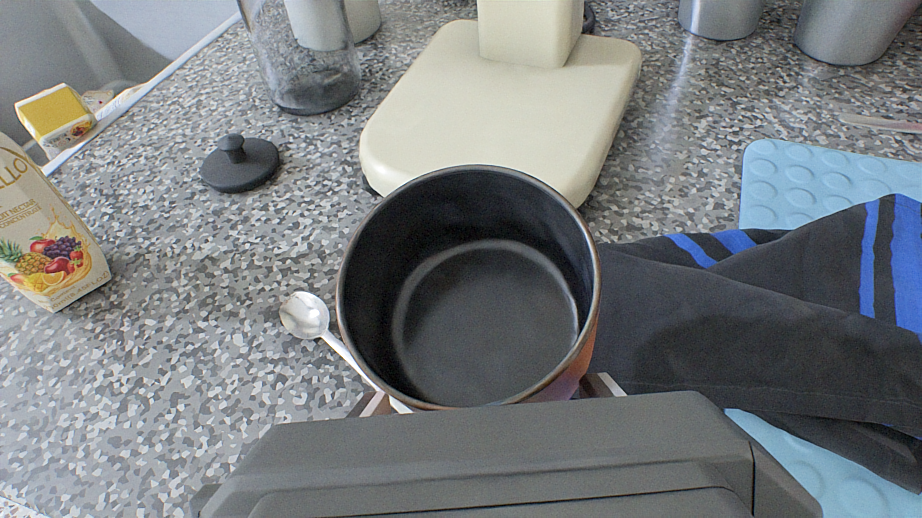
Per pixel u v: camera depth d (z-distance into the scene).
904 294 0.284
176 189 0.391
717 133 0.389
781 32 0.472
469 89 0.383
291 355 0.296
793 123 0.391
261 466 0.104
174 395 0.285
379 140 0.354
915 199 0.331
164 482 0.256
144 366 0.298
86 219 0.378
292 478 0.100
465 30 0.436
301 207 0.370
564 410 0.115
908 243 0.307
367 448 0.107
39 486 0.258
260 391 0.284
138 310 0.323
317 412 0.274
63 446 0.271
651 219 0.341
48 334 0.316
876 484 0.229
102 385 0.292
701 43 0.466
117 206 0.384
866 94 0.408
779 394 0.244
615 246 0.316
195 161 0.410
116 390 0.289
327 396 0.279
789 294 0.286
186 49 0.713
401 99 0.381
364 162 0.350
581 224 0.173
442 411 0.120
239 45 0.520
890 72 0.423
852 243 0.302
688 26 0.475
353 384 0.282
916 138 0.372
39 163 0.697
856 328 0.255
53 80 0.734
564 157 0.331
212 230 0.362
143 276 0.340
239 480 0.101
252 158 0.391
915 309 0.278
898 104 0.397
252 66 0.492
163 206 0.380
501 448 0.102
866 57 0.426
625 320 0.273
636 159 0.377
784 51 0.452
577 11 0.383
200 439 0.269
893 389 0.235
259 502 0.098
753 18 0.454
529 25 0.376
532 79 0.386
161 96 0.473
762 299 0.265
